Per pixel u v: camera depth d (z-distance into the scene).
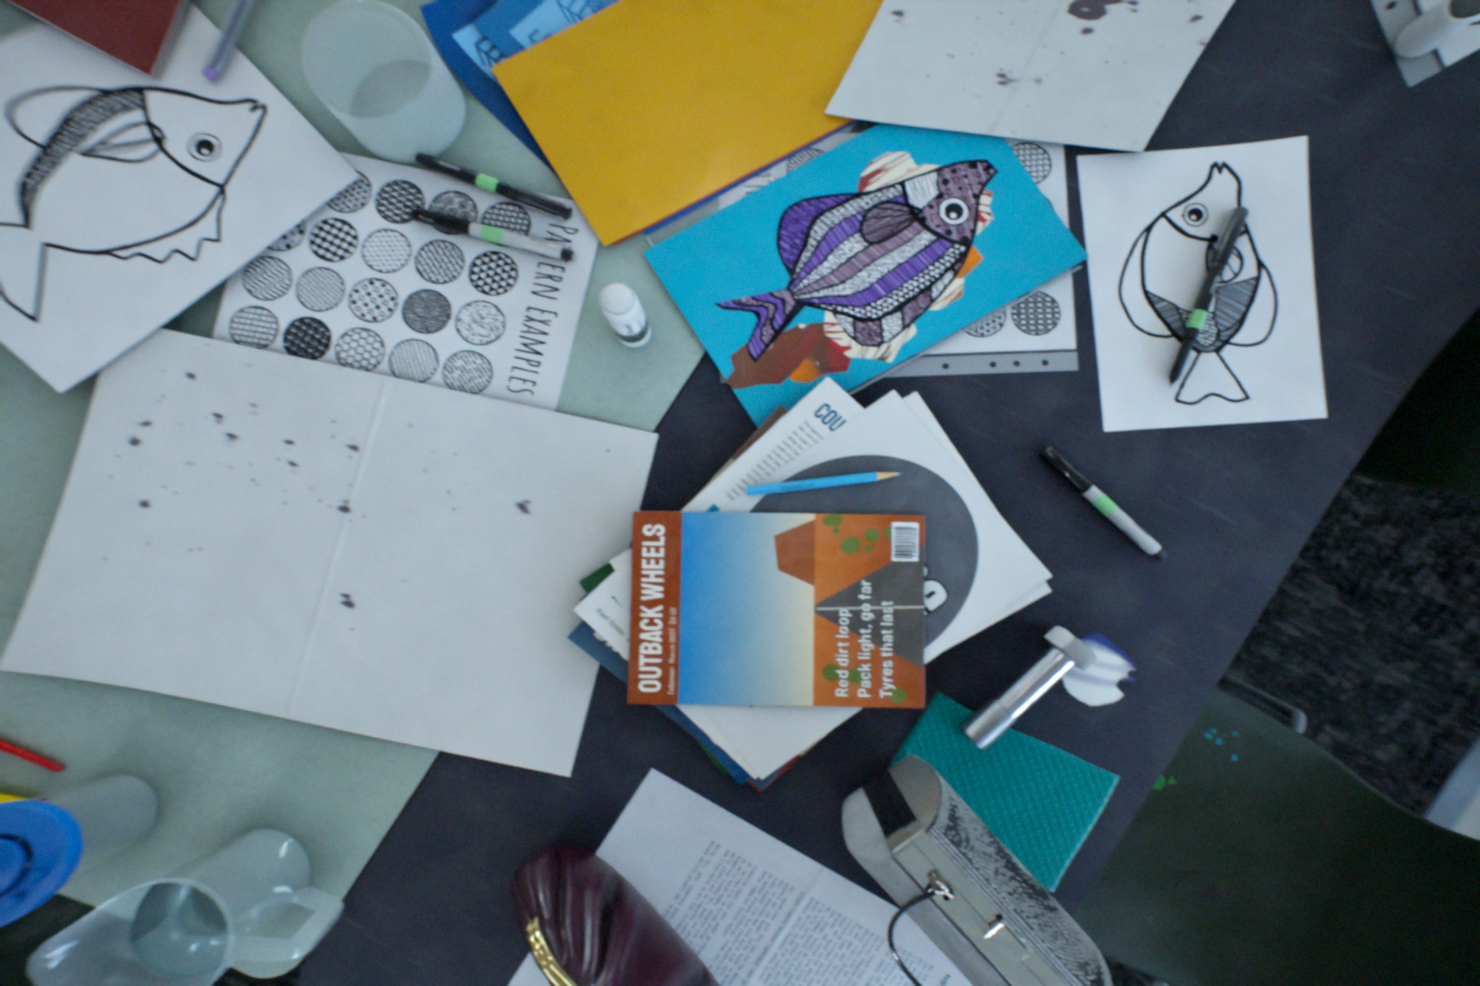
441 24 0.703
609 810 0.697
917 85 0.713
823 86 0.715
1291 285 0.713
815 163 0.714
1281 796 0.948
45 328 0.698
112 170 0.709
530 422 0.705
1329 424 0.708
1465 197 0.715
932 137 0.715
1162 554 0.694
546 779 0.698
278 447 0.699
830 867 0.695
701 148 0.713
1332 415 0.709
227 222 0.704
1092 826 0.695
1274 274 0.713
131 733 0.700
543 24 0.719
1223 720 0.953
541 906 0.601
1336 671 1.336
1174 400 0.709
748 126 0.714
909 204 0.712
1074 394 0.710
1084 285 0.713
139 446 0.697
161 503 0.696
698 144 0.713
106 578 0.693
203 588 0.695
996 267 0.710
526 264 0.712
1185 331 0.705
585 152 0.713
